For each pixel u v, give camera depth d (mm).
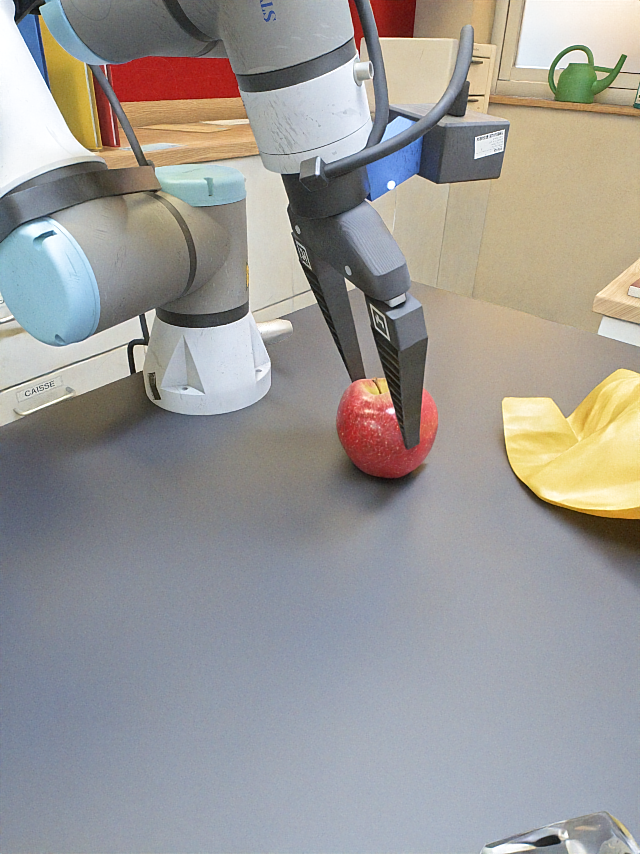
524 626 349
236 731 289
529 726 295
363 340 699
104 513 424
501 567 390
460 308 800
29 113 374
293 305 1623
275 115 276
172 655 325
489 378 625
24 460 476
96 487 449
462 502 447
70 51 308
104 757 275
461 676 319
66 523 414
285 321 608
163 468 473
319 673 319
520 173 2258
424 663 326
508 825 254
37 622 340
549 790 267
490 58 2041
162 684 310
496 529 422
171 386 543
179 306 506
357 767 275
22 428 516
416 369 350
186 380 543
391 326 318
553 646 337
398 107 340
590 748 285
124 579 372
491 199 2375
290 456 492
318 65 260
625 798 264
